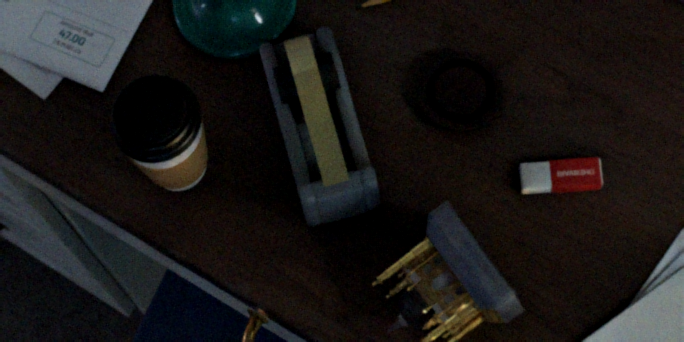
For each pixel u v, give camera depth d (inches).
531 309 38.47
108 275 61.66
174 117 36.78
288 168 40.47
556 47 41.24
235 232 39.88
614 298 38.41
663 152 39.83
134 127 36.70
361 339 38.51
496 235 39.30
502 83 40.95
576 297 38.50
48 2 42.90
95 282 61.60
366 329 38.60
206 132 41.05
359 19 42.02
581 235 39.12
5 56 42.40
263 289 39.22
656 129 40.10
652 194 39.40
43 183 43.84
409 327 38.53
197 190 40.42
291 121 39.41
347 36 41.85
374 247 39.43
